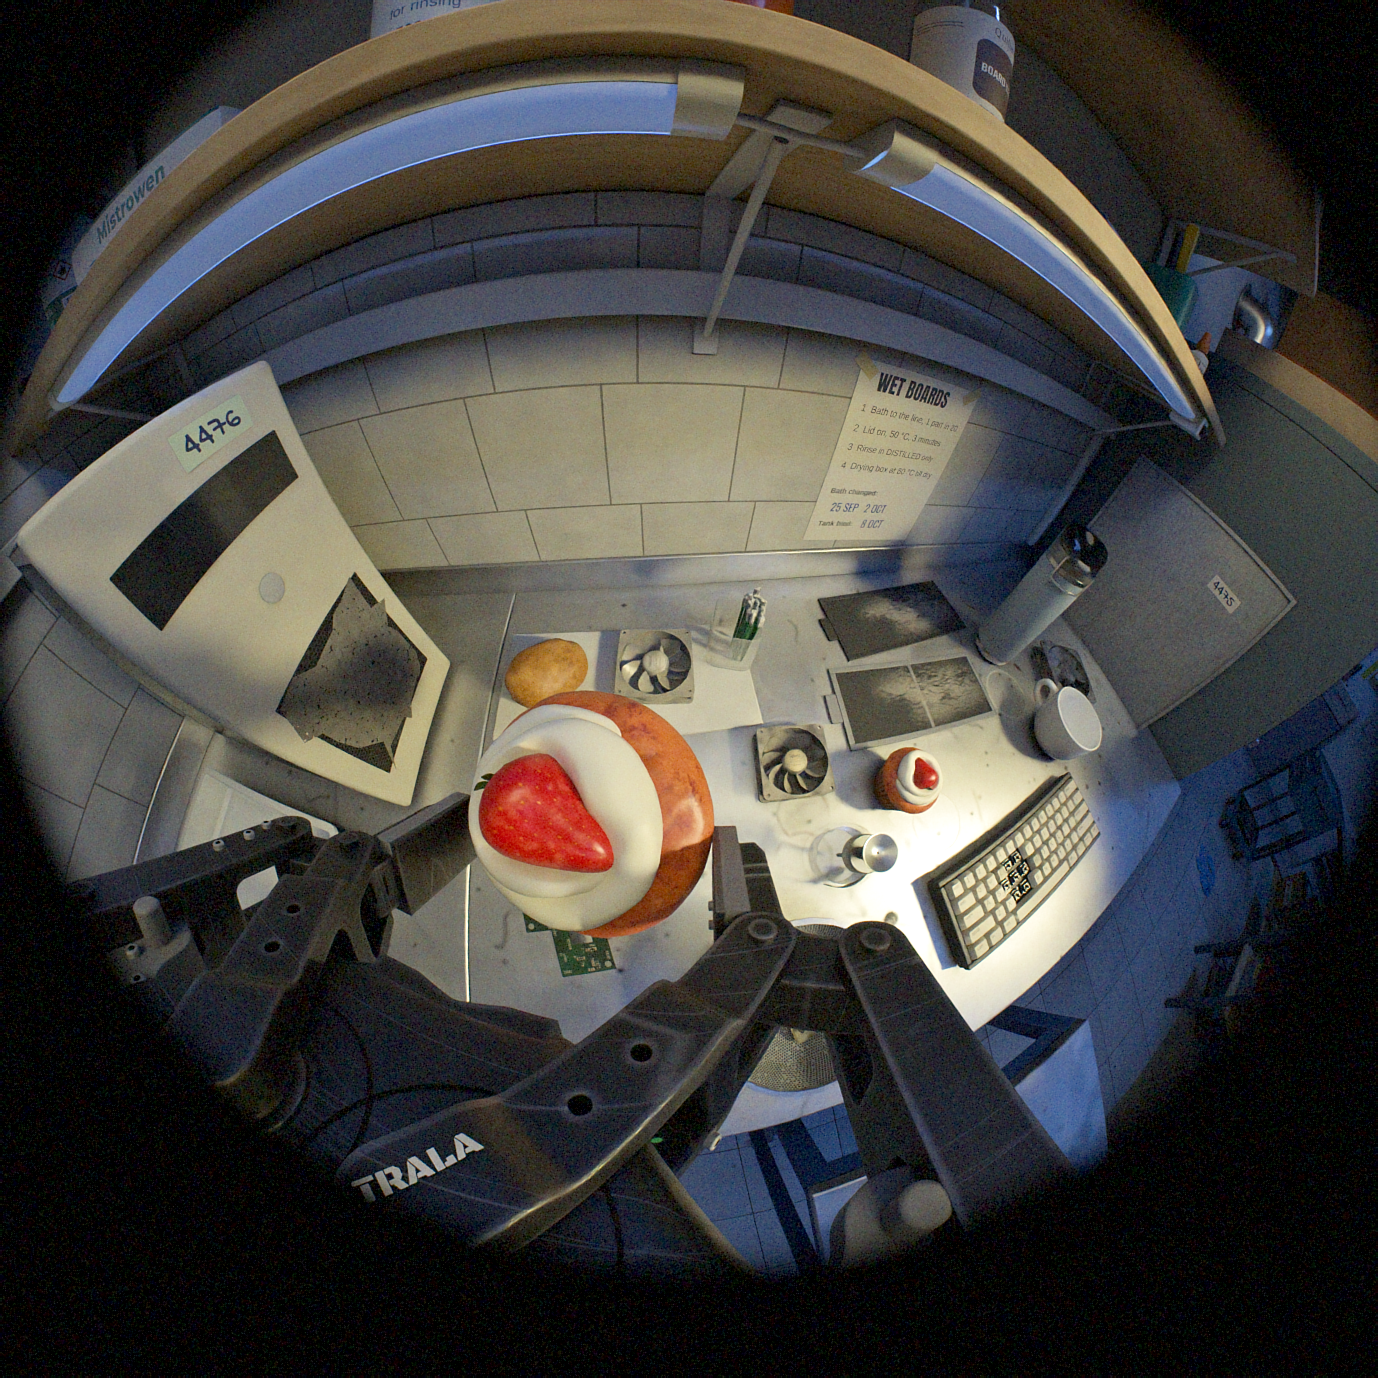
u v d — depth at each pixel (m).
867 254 0.238
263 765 0.205
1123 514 0.403
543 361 0.279
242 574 0.109
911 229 0.180
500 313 0.221
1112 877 0.169
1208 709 0.204
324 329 0.171
